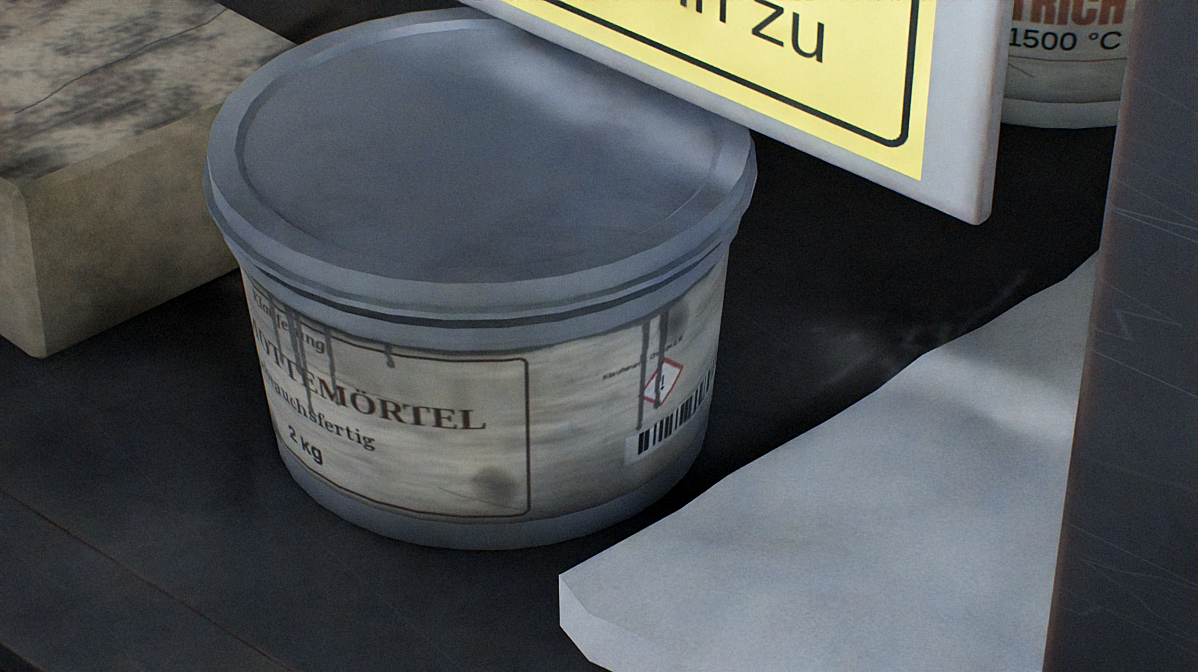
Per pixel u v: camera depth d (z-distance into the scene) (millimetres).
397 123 748
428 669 722
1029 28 899
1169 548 420
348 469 751
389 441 734
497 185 724
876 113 416
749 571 716
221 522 770
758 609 705
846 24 411
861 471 747
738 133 740
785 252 871
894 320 842
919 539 726
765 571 716
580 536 762
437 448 731
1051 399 771
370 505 756
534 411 723
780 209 890
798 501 738
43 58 848
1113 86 914
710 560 719
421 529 755
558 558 756
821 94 422
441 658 726
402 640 731
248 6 995
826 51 417
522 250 701
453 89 762
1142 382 406
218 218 724
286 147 739
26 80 839
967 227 881
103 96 832
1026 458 751
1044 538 725
